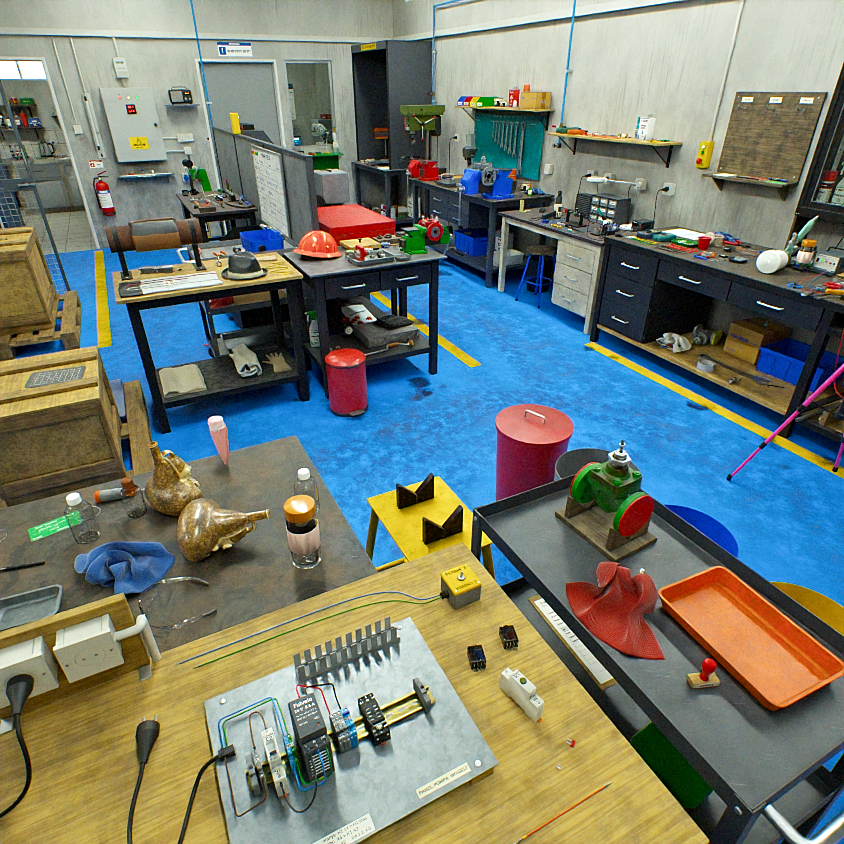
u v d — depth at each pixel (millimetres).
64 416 2479
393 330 4036
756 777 933
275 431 3415
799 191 3600
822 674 1093
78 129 6628
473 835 820
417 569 1271
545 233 4866
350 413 3509
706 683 1062
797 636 1142
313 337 3922
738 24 3680
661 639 1166
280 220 4487
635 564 1349
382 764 885
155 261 6770
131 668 1049
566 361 4249
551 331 4767
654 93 4359
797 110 3426
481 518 1444
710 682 1063
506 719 969
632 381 3957
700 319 4298
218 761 890
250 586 1309
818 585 2341
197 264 3429
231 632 1127
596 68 4795
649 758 1231
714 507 2776
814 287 3048
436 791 851
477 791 871
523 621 1146
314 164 8018
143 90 6625
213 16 6747
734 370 3703
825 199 3394
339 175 4674
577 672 1479
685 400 3714
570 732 949
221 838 818
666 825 829
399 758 893
